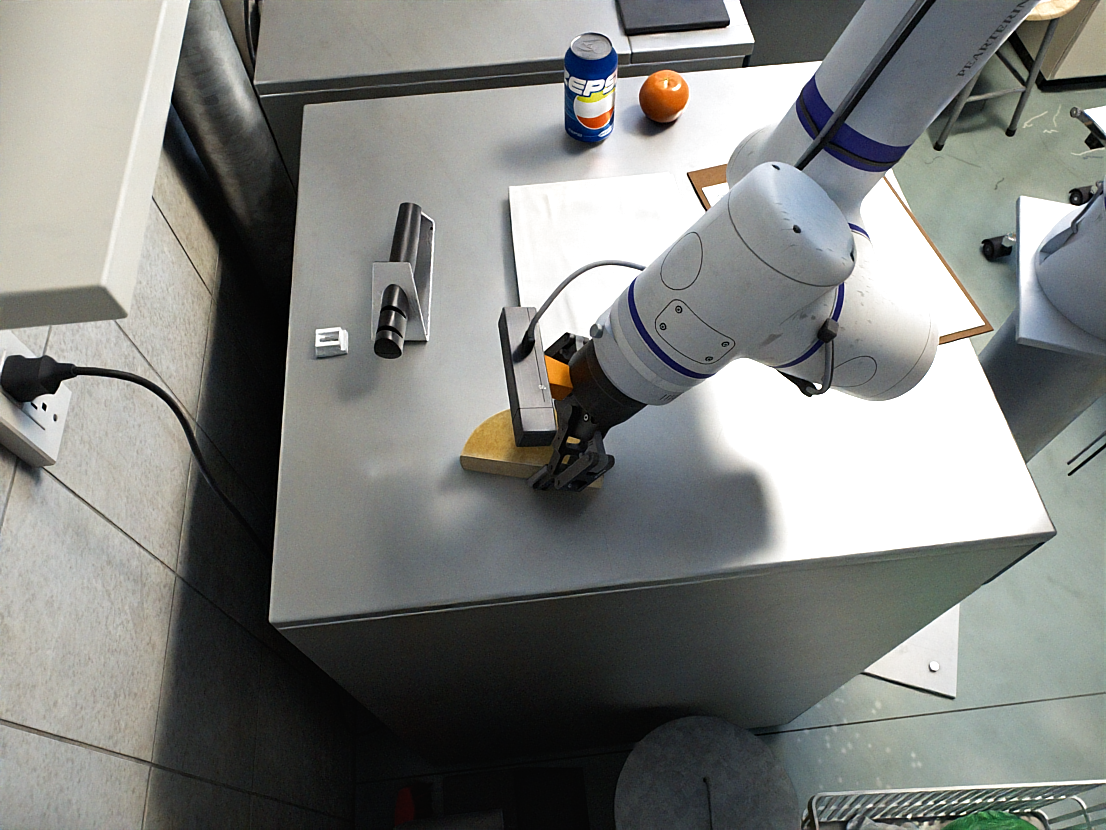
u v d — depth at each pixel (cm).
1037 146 251.2
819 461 79.0
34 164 31.3
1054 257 92.5
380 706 106.6
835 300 58.8
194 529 97.0
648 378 62.3
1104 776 161.0
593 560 74.2
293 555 74.8
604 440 80.5
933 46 55.6
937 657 171.9
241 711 106.0
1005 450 79.3
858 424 81.0
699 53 112.5
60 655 67.4
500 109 105.4
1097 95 262.7
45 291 28.2
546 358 67.5
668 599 78.9
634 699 122.3
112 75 33.9
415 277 90.9
